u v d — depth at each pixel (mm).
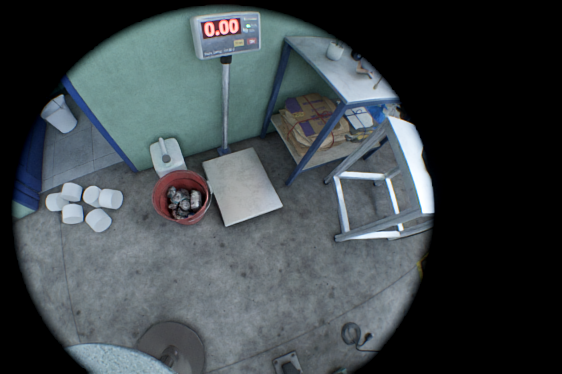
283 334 1036
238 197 1200
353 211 1278
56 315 1043
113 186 1339
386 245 1197
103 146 1457
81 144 1470
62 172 1385
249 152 1309
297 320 1060
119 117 900
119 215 1268
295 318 1064
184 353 975
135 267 1159
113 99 797
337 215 1268
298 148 1098
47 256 1169
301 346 1011
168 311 1078
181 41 666
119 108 853
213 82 908
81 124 1545
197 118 1105
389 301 1075
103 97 766
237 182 1235
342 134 1079
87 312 1063
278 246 1202
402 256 1169
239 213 1166
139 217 1264
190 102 979
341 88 636
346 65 695
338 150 1188
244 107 1147
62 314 1049
